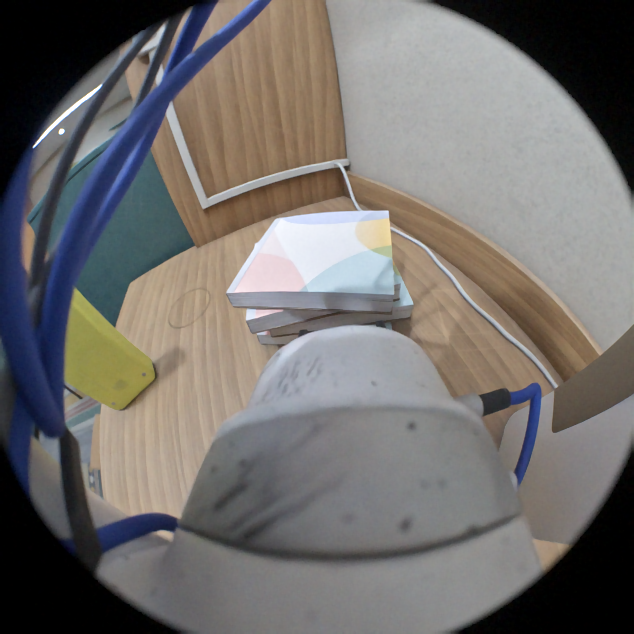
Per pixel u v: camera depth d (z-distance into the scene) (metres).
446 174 0.166
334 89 0.202
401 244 0.242
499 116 0.076
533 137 0.063
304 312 0.139
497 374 0.129
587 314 0.079
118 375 0.133
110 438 0.129
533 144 0.067
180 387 0.161
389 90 0.147
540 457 0.054
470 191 0.152
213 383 0.160
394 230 0.258
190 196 0.251
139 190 0.225
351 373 0.054
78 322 0.091
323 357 0.063
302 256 0.139
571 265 0.085
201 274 0.262
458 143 0.130
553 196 0.077
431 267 0.211
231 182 0.266
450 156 0.148
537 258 0.116
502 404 0.054
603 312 0.063
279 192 0.312
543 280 0.117
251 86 0.166
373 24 0.075
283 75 0.166
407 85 0.124
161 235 0.299
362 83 0.167
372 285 0.111
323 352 0.065
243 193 0.288
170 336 0.200
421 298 0.186
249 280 0.136
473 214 0.163
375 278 0.114
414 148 0.181
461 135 0.121
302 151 0.272
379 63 0.123
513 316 0.153
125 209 0.231
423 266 0.213
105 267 0.270
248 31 0.090
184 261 0.297
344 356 0.061
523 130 0.067
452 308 0.174
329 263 0.129
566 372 0.101
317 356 0.064
